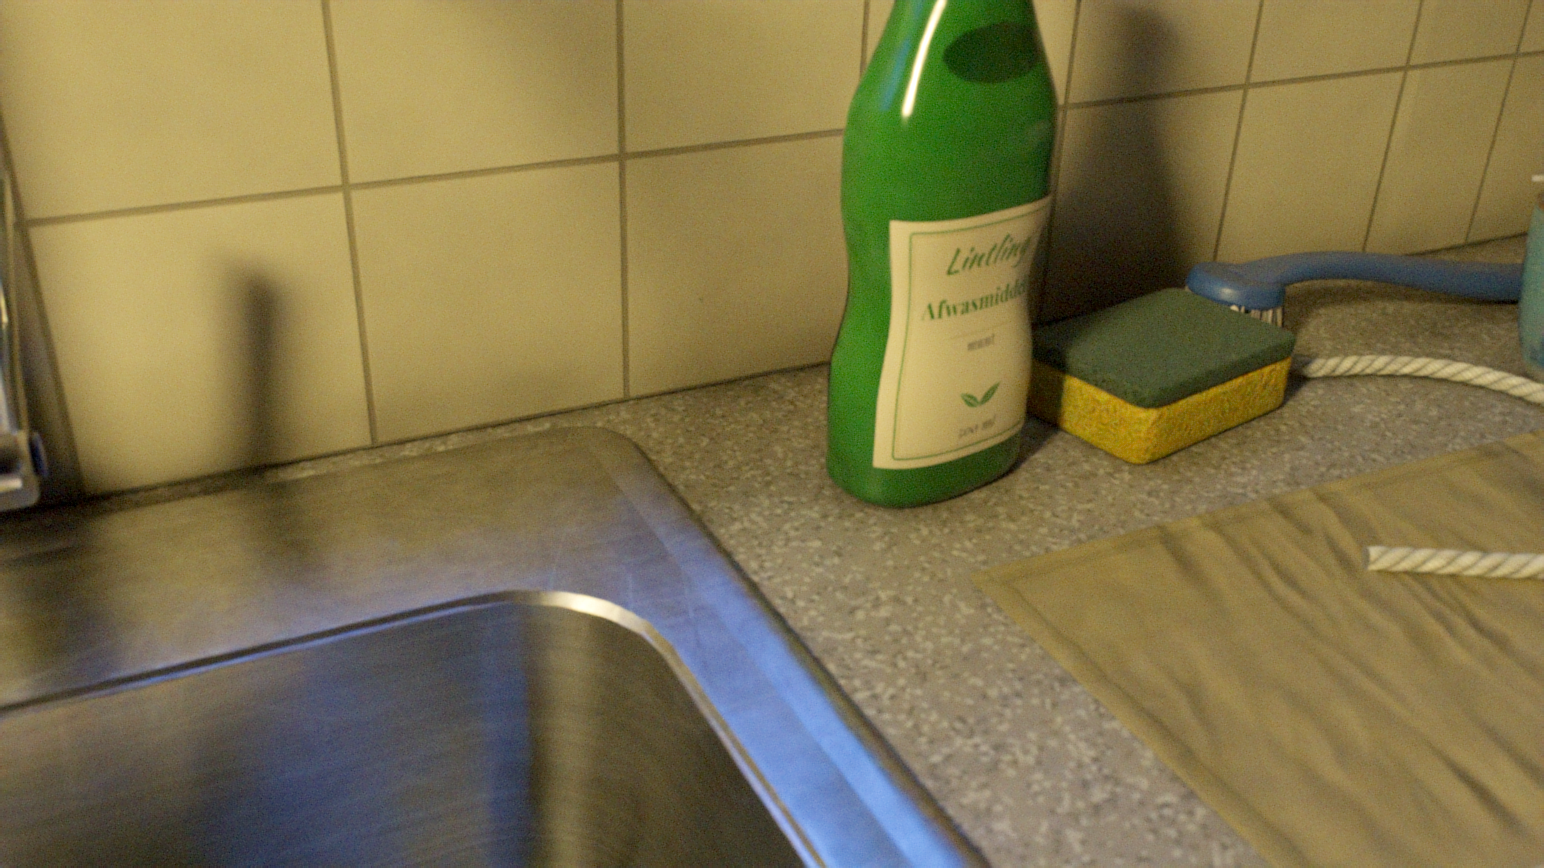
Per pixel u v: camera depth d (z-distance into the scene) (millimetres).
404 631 446
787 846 371
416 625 447
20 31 430
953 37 443
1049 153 479
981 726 409
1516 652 447
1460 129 730
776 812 376
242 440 516
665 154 541
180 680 419
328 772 452
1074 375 556
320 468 527
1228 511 517
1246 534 504
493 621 457
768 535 495
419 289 521
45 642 427
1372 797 386
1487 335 667
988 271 483
